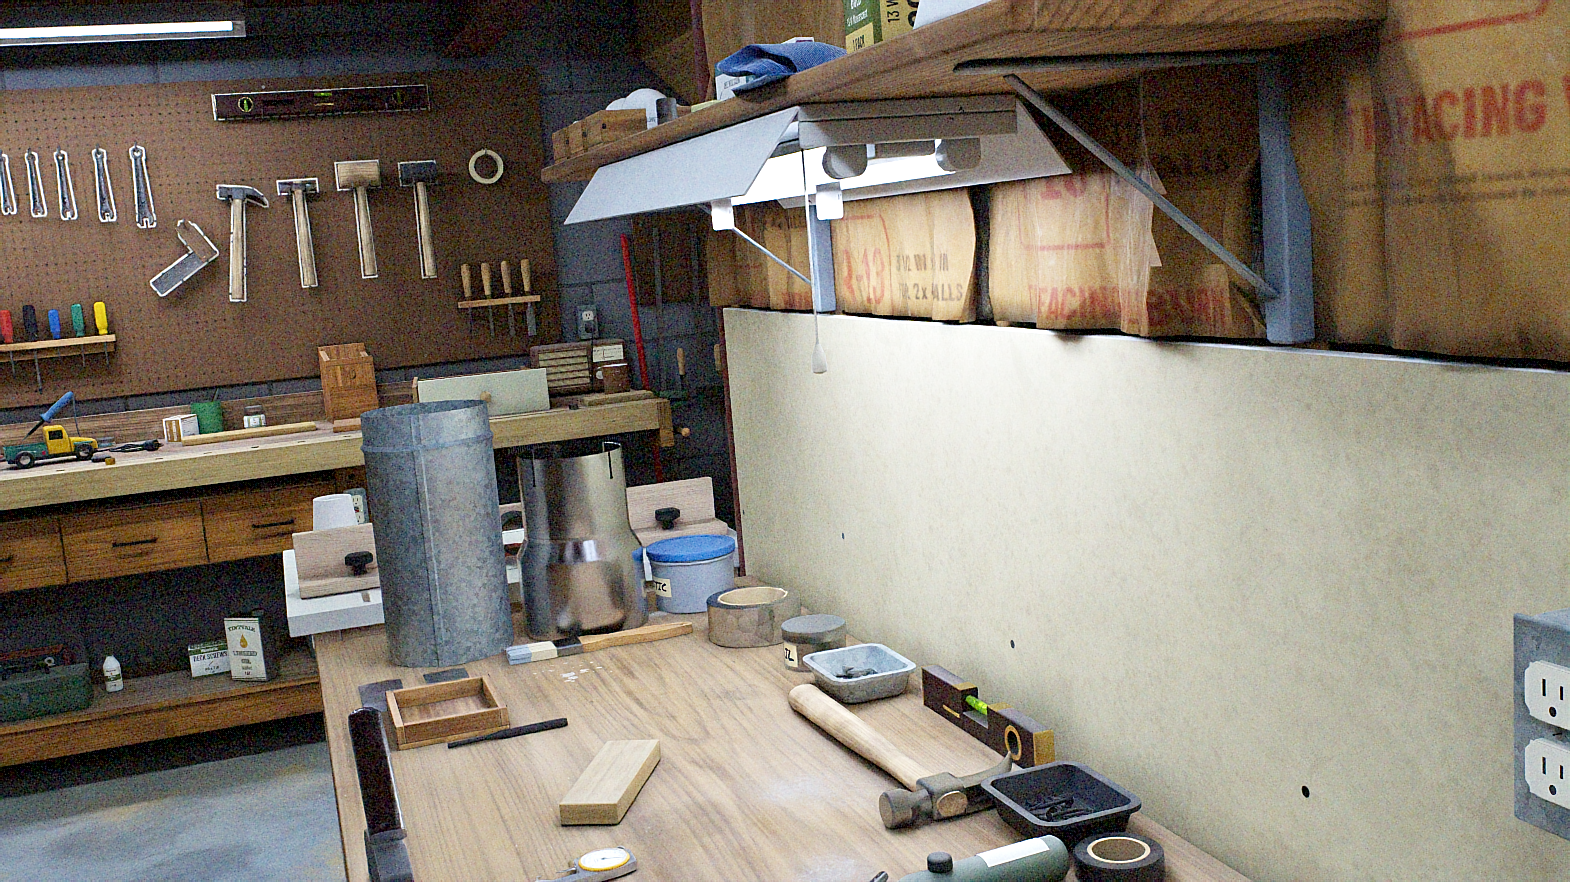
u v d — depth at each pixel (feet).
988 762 4.190
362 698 5.296
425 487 5.534
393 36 14.498
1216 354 3.254
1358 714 2.952
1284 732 3.188
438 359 14.895
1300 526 3.053
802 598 6.168
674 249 15.623
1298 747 3.149
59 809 12.372
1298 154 2.913
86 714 12.643
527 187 15.020
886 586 5.265
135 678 13.651
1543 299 2.364
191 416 13.766
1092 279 3.682
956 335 4.477
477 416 5.662
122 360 13.876
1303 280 2.961
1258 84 2.952
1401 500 2.763
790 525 6.198
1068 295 3.749
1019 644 4.334
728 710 4.839
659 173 4.204
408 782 4.403
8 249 13.440
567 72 15.126
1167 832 3.624
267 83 14.077
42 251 13.540
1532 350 2.410
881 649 5.058
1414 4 2.484
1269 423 3.108
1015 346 4.131
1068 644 4.054
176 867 10.955
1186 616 3.492
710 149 3.800
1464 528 2.621
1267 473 3.135
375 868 3.138
